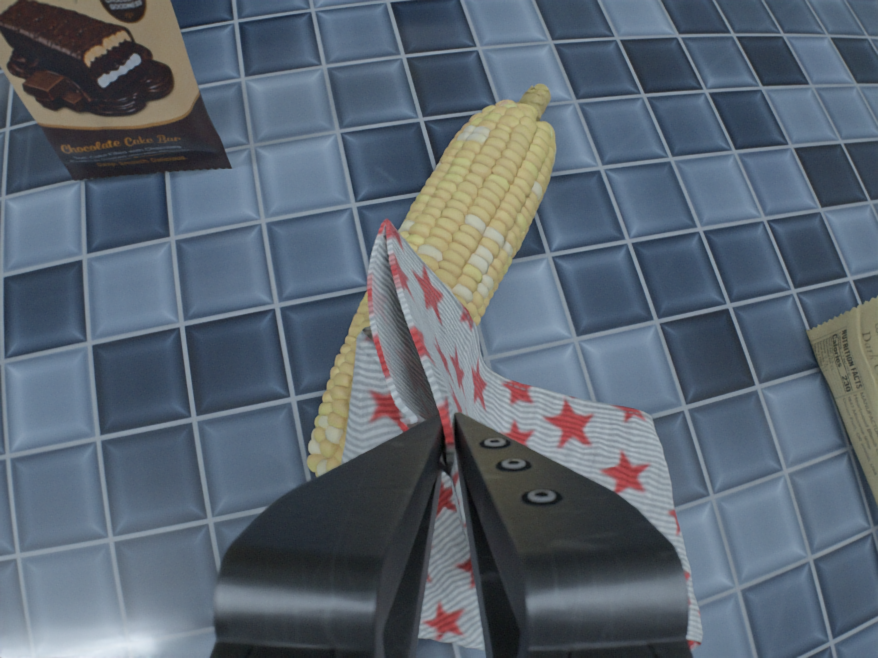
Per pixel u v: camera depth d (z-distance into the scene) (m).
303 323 0.260
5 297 0.248
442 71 0.307
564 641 0.067
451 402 0.147
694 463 0.260
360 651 0.067
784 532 0.255
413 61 0.307
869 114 0.340
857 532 0.259
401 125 0.295
